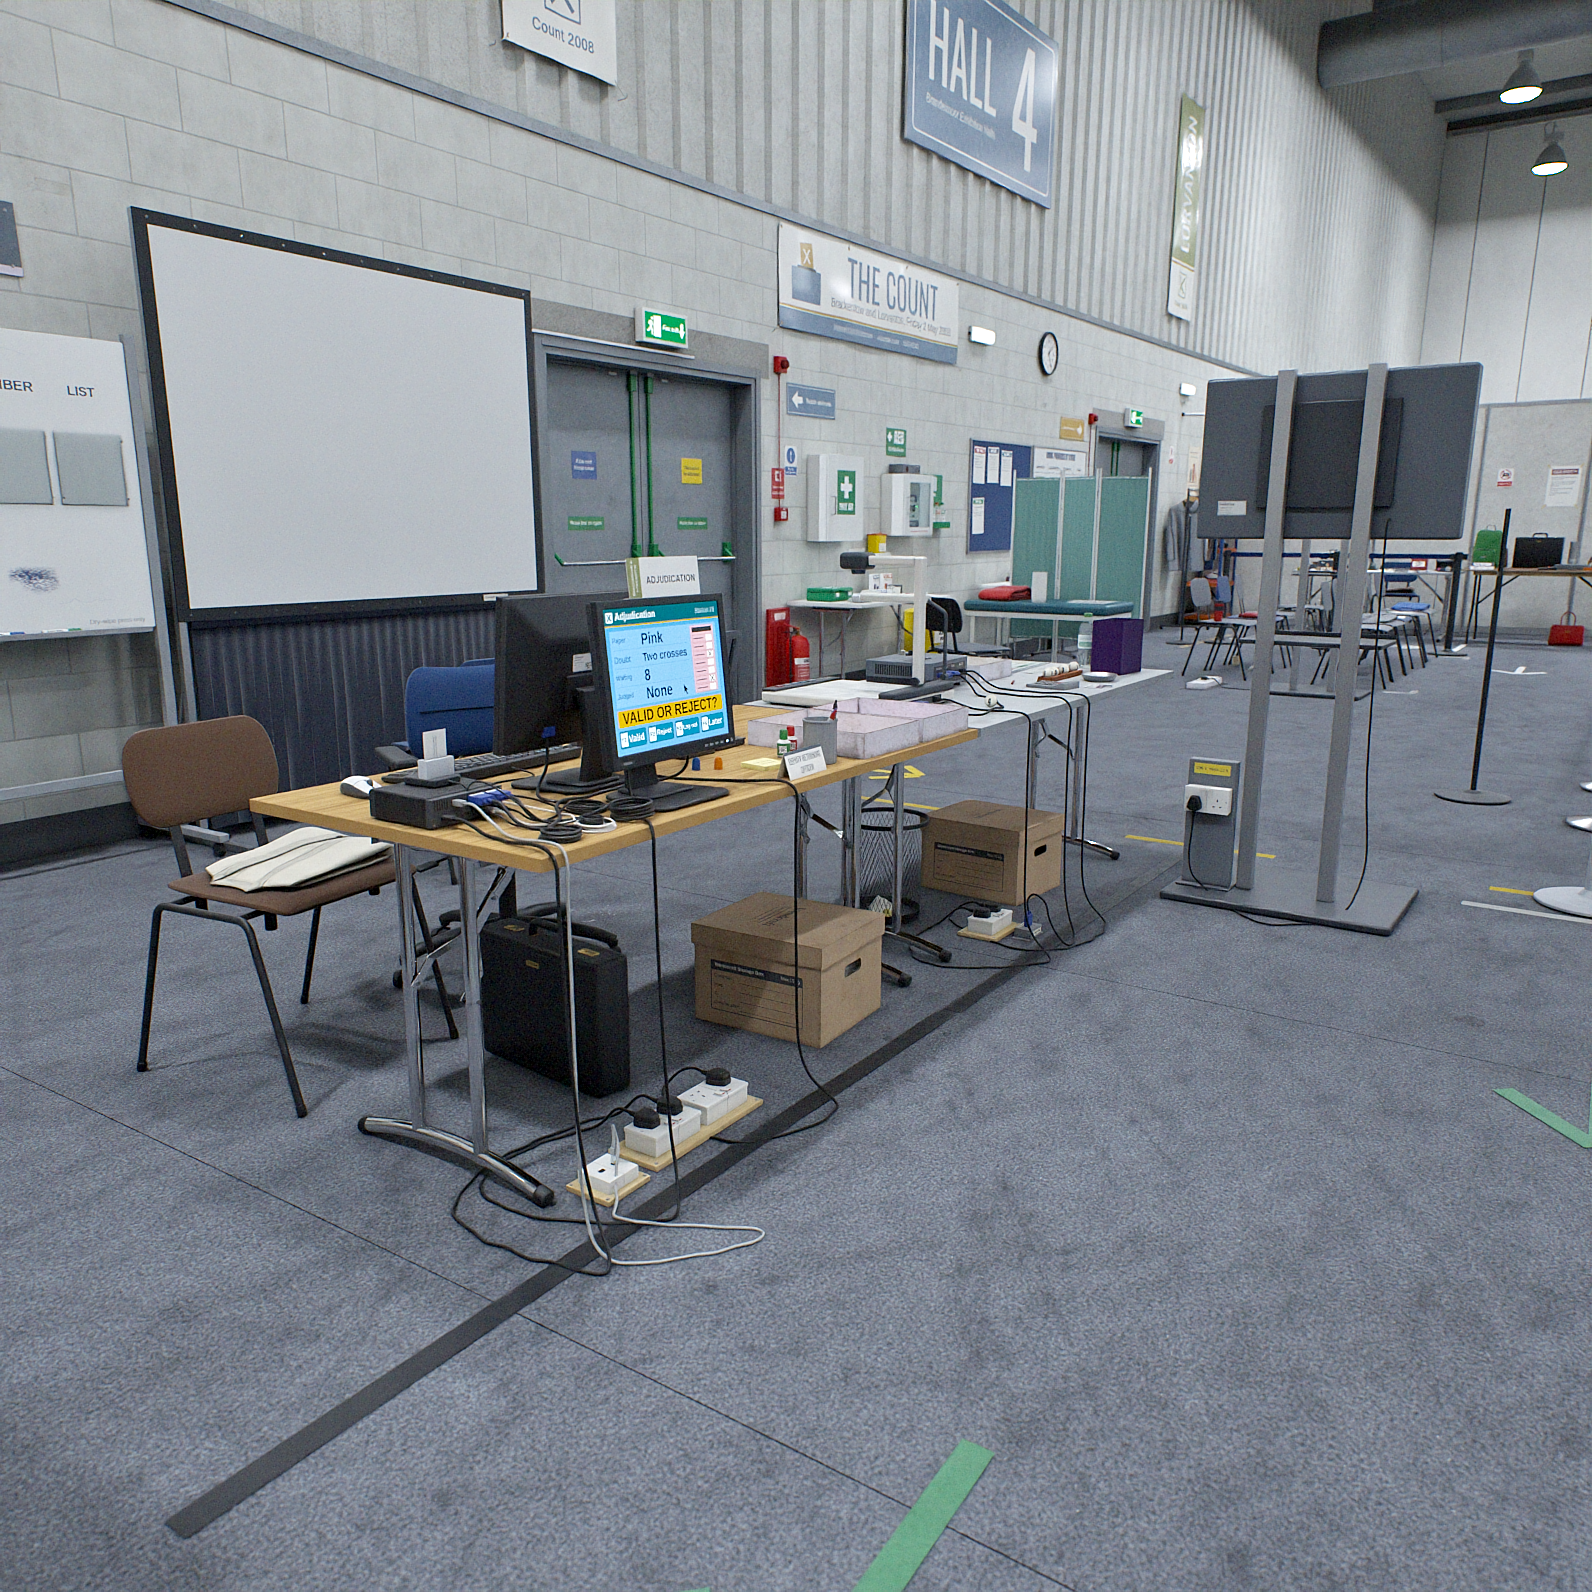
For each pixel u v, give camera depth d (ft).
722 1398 6.113
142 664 16.590
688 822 7.782
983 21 32.493
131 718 16.557
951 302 32.952
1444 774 21.126
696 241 24.525
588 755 8.409
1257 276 54.988
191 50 16.229
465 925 7.701
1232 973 11.832
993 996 11.232
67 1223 7.650
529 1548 5.244
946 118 31.574
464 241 20.009
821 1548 5.241
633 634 7.755
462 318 18.796
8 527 14.141
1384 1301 6.906
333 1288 6.987
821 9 27.057
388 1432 5.900
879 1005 10.963
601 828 7.335
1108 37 39.066
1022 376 37.060
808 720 9.514
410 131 18.979
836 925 10.475
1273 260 56.397
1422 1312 6.817
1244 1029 10.535
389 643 18.445
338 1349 6.481
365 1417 5.998
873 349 30.221
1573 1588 5.108
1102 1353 6.452
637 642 7.786
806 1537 5.296
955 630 26.206
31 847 15.740
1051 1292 6.950
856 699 11.517
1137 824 17.612
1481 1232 7.581
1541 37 53.816
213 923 13.238
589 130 22.086
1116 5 39.525
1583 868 15.464
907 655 14.212
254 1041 10.261
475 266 20.241
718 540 27.026
